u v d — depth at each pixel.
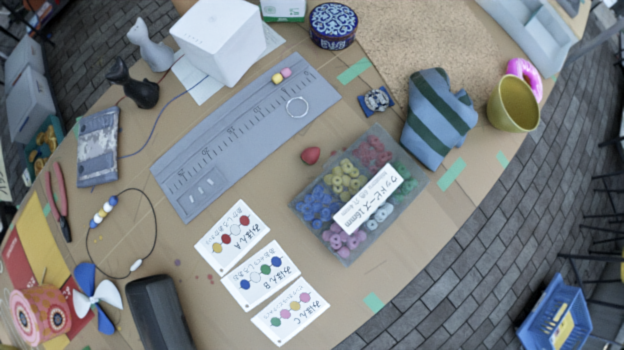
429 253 0.358
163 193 0.367
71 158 0.374
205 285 0.349
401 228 0.363
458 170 0.376
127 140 0.379
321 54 0.401
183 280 0.349
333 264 0.355
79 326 0.327
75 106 1.130
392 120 0.386
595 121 1.164
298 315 0.343
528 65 0.370
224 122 0.378
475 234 1.049
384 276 0.353
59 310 0.304
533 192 1.079
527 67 0.370
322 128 0.383
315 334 0.340
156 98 0.376
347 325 0.342
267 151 0.372
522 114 0.358
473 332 0.980
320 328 0.341
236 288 0.348
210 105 0.387
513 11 0.434
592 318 0.840
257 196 0.368
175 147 0.372
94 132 0.362
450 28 0.414
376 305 0.347
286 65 0.392
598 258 0.712
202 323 0.340
